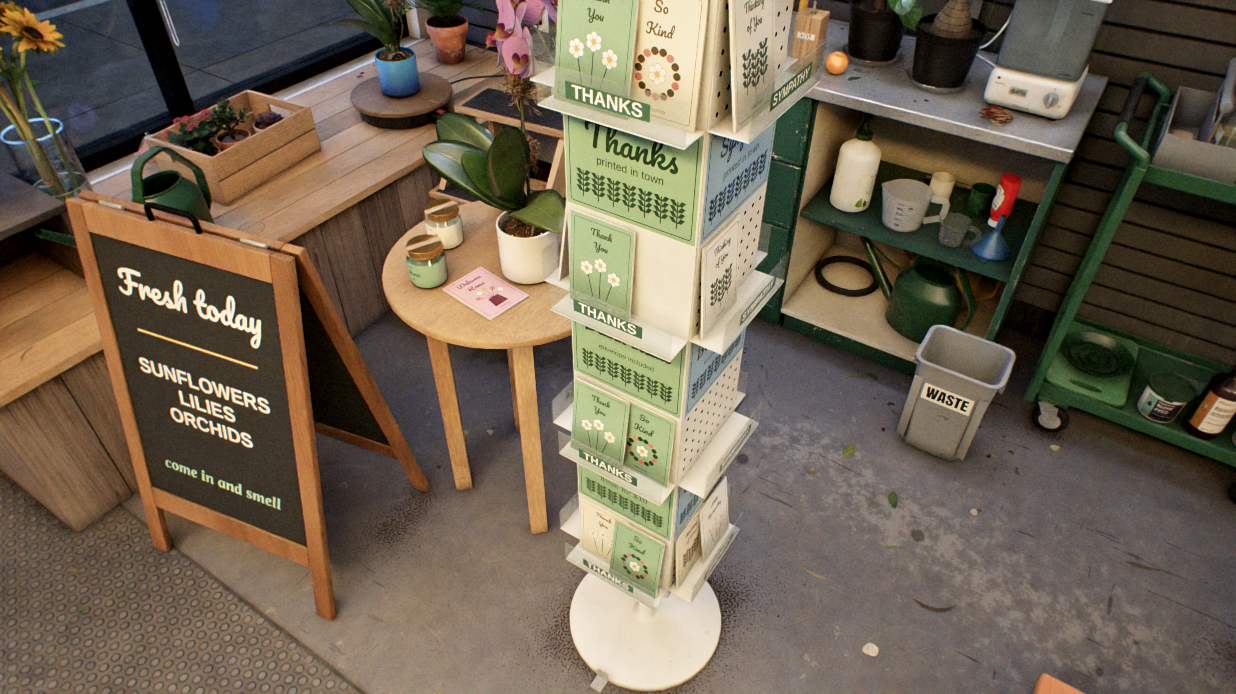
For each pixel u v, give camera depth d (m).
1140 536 2.134
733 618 1.948
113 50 4.644
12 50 1.983
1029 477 2.284
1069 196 2.427
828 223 2.408
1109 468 2.311
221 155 2.339
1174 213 2.294
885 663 1.863
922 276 2.581
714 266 1.117
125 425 1.890
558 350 2.686
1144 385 2.360
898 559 2.076
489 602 1.977
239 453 1.782
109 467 2.126
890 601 1.985
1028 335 2.757
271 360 1.610
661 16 0.892
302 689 1.805
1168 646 1.899
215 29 4.906
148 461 1.931
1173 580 2.034
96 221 1.617
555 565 2.058
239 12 5.134
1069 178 2.399
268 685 1.812
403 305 1.676
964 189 2.538
